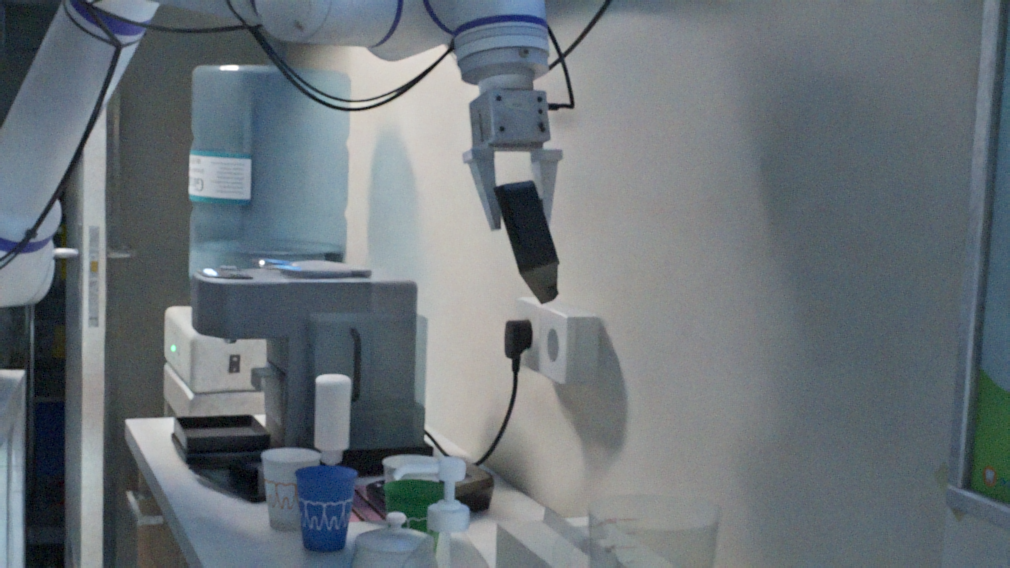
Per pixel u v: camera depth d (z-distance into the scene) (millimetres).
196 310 2024
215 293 1992
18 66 5935
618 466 1700
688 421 1538
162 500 1892
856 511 1254
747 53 1421
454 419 2253
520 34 1539
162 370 3876
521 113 1552
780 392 1368
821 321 1303
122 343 3832
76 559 3191
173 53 3783
